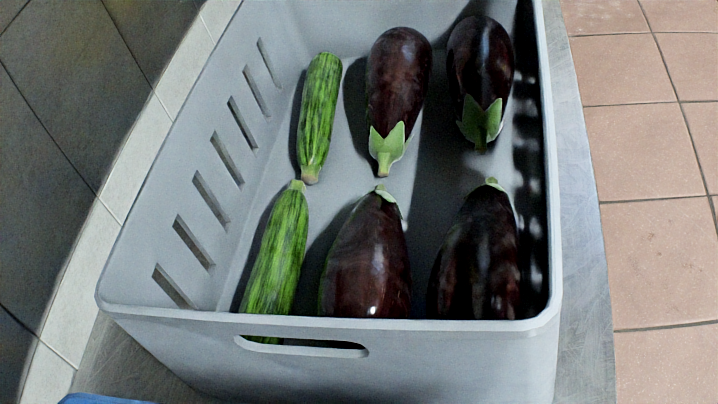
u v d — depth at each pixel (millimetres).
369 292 460
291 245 571
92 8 675
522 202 576
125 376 572
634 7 1062
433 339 345
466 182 612
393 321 343
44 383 560
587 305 493
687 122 843
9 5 524
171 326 405
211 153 591
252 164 676
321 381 433
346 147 694
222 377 472
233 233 630
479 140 582
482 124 585
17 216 550
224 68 617
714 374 587
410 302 486
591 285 504
